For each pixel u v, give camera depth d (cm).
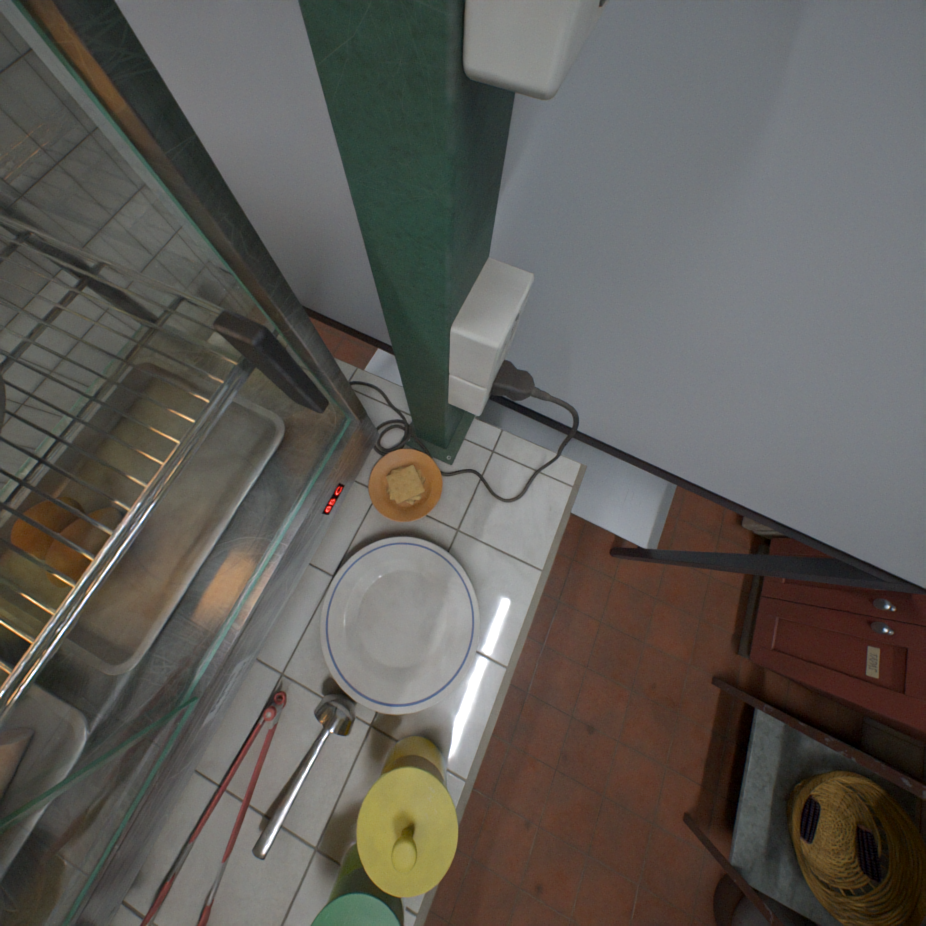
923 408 22.7
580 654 120.6
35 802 18.7
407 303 19.6
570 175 20.3
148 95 10.5
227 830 36.4
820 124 14.2
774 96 14.2
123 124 11.0
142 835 31.3
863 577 51.2
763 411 29.5
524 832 106.4
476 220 16.2
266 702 39.9
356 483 47.2
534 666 119.6
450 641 39.3
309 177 30.3
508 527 45.4
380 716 39.3
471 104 10.7
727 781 109.8
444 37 8.5
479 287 21.2
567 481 47.1
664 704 116.0
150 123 10.9
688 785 109.5
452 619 40.1
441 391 29.3
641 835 106.0
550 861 104.4
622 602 125.4
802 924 86.6
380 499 45.4
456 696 39.8
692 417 34.6
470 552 44.5
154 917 34.5
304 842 36.1
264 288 17.9
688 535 132.1
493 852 105.1
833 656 90.4
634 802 108.4
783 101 14.2
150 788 29.0
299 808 36.9
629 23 14.3
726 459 38.2
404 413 50.4
